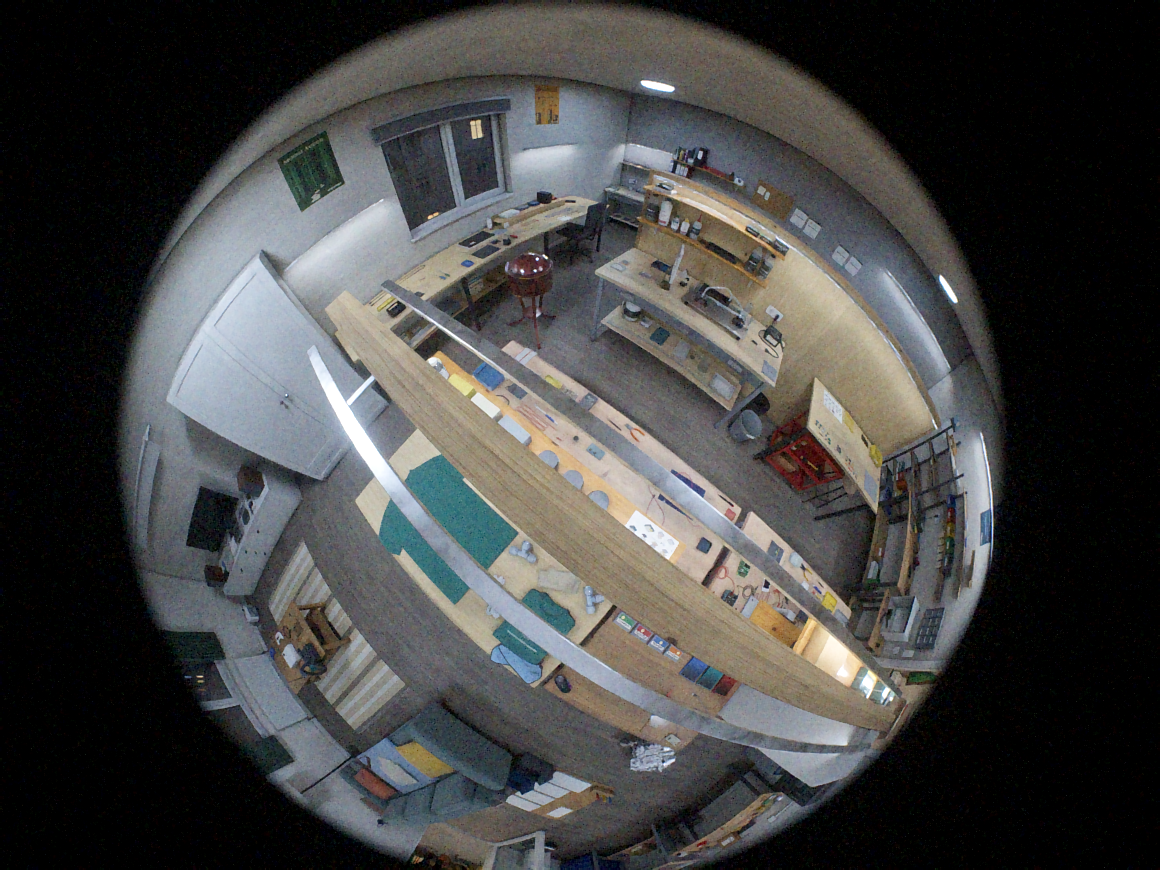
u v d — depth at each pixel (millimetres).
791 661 274
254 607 1390
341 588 1746
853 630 1272
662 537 877
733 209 1111
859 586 1415
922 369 1268
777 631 689
